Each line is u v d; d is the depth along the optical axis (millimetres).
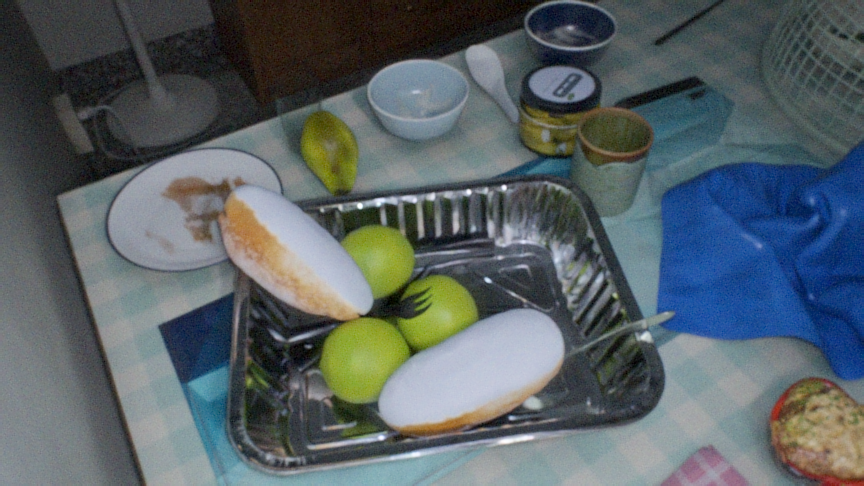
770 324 551
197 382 570
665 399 550
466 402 478
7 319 450
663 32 919
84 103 2105
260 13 1850
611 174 630
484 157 756
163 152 1927
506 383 479
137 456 532
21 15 1804
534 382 484
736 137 766
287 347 589
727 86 833
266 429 505
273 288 531
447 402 478
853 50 794
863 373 549
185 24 2174
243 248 528
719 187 634
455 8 2182
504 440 460
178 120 1966
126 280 649
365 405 551
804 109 768
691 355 577
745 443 523
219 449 529
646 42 904
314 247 524
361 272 555
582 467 513
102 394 640
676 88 787
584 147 629
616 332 515
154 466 523
